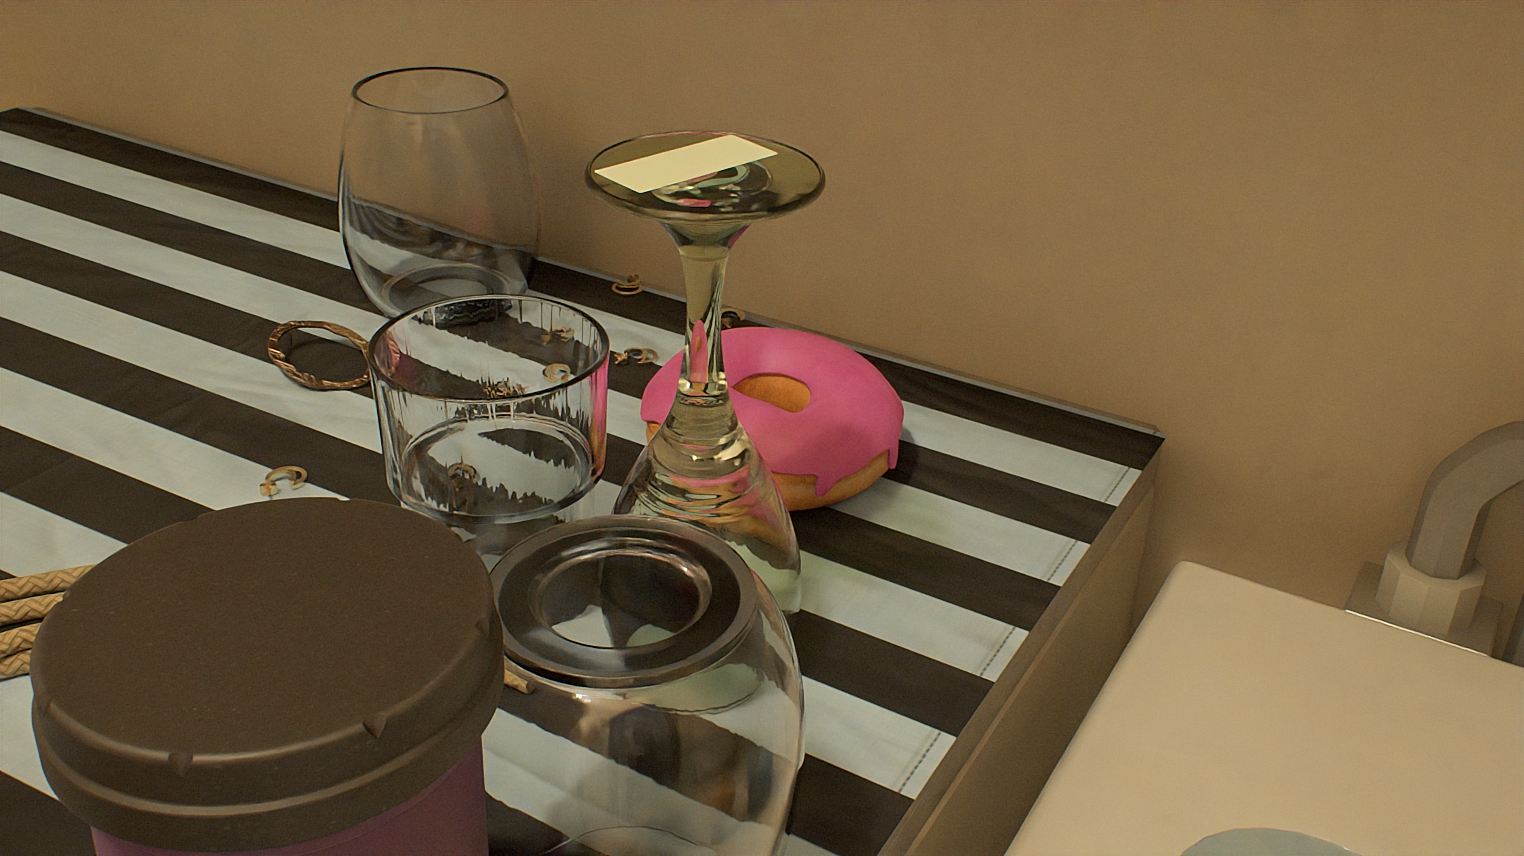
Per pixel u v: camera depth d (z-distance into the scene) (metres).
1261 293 0.605
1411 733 0.519
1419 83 0.546
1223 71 0.578
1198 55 0.580
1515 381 0.572
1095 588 0.599
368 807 0.257
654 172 0.409
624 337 0.690
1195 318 0.623
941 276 0.675
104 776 0.250
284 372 0.650
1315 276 0.592
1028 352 0.669
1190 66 0.583
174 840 0.250
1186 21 0.577
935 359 0.695
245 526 0.300
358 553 0.293
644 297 0.729
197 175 0.844
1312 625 0.569
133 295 0.709
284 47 0.825
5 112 0.916
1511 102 0.535
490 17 0.745
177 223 0.784
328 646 0.268
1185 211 0.607
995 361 0.679
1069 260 0.641
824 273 0.707
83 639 0.269
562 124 0.750
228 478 0.575
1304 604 0.580
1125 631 0.682
